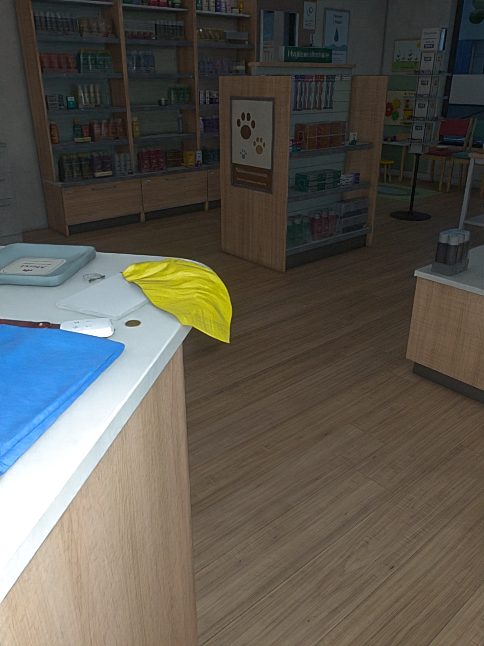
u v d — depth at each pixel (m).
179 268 0.781
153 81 5.268
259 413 2.279
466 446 2.076
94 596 0.525
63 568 0.458
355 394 2.415
